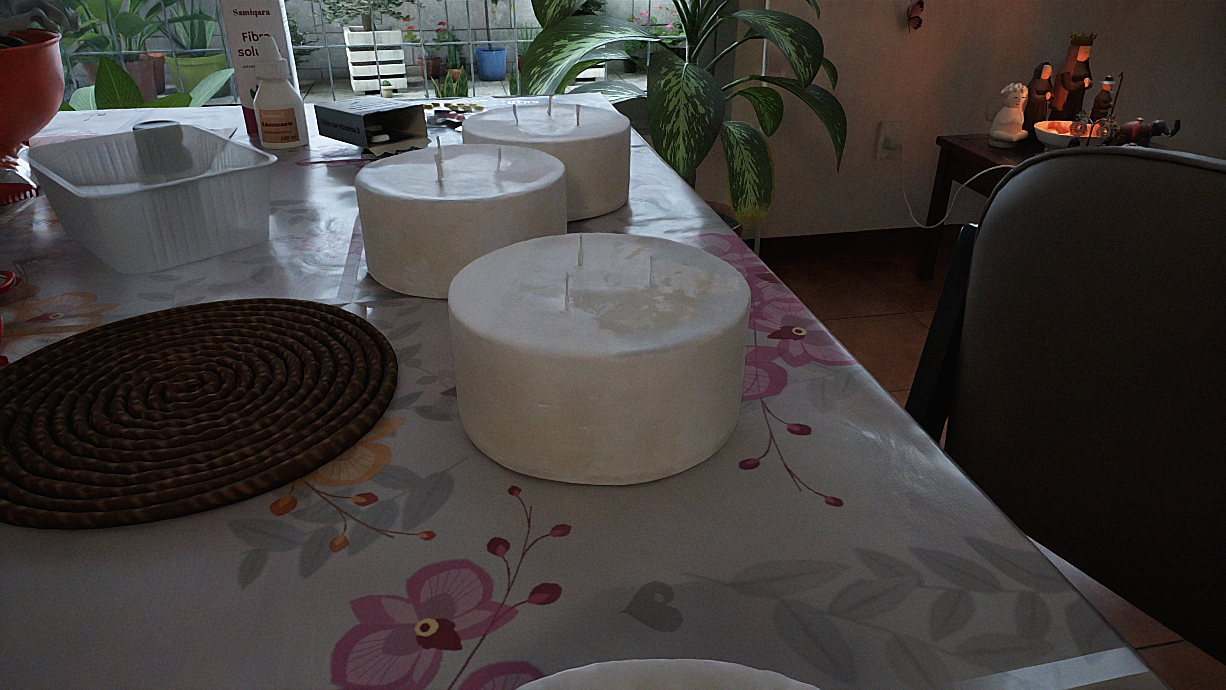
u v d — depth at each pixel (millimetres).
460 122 970
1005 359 673
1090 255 576
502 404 367
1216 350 522
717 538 344
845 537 343
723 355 369
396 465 389
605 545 341
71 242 651
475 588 319
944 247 2706
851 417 421
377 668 285
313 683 280
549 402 354
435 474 383
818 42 1712
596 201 694
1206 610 593
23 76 801
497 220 534
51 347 477
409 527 350
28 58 802
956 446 770
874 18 2321
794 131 2431
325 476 382
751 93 2067
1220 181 508
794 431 412
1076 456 644
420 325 521
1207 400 540
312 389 440
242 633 299
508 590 318
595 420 354
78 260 617
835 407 430
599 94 1166
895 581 320
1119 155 563
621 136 693
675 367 351
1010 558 329
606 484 372
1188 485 572
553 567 329
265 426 408
